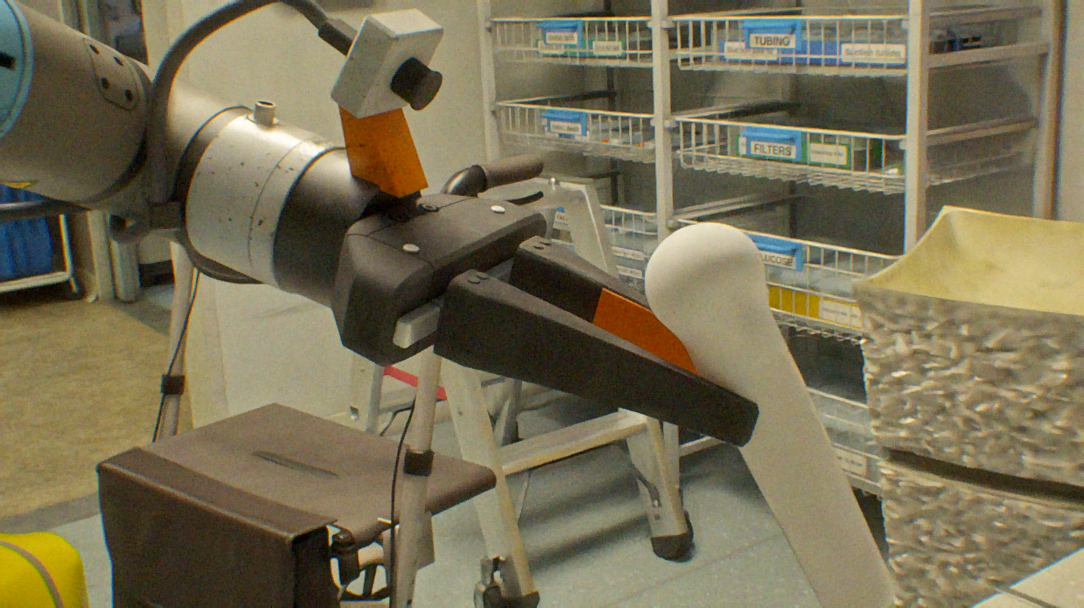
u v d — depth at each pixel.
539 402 3.661
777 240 2.533
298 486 1.663
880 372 1.172
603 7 3.441
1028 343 1.102
